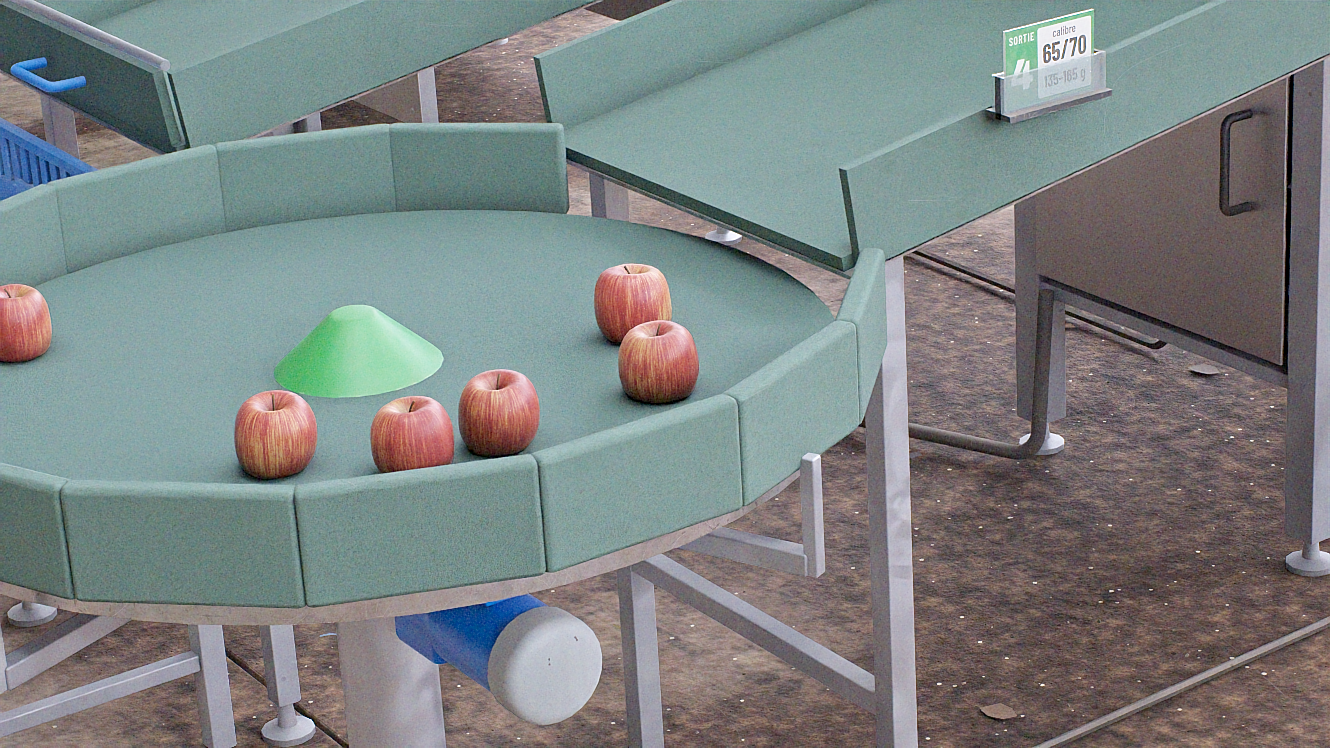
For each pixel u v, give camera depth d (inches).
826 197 110.33
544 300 108.60
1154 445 165.43
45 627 152.20
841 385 95.35
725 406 89.96
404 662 106.16
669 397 98.39
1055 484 161.33
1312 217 142.37
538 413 95.41
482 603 98.08
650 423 88.73
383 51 131.17
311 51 129.15
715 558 155.17
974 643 144.53
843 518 158.86
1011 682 140.60
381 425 93.16
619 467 88.27
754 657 144.51
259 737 139.89
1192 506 157.69
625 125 120.42
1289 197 166.77
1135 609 146.90
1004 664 142.32
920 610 148.18
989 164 107.38
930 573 152.02
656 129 119.43
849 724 137.71
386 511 86.13
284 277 112.60
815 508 94.34
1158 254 151.93
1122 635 144.40
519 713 96.66
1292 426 147.29
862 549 155.14
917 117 115.74
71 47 132.96
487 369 102.54
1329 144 140.89
